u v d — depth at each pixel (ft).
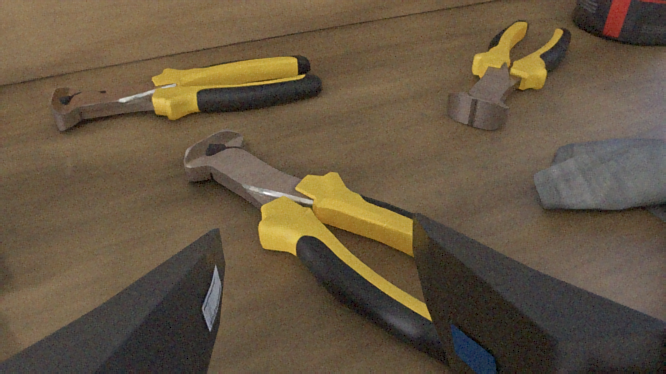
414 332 0.637
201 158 0.938
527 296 0.229
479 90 1.155
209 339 0.318
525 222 0.866
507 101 1.220
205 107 1.164
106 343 0.211
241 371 0.642
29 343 0.676
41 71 1.340
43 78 1.357
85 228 0.864
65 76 1.364
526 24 1.514
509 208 0.896
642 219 0.868
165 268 0.292
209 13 1.440
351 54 1.459
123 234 0.851
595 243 0.822
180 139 1.094
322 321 0.704
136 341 0.224
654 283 0.751
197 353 0.297
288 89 1.191
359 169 0.997
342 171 0.992
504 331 0.234
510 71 1.250
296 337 0.683
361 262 0.722
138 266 0.791
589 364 0.173
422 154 1.038
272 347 0.670
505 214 0.883
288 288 0.753
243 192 0.890
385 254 0.808
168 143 1.082
